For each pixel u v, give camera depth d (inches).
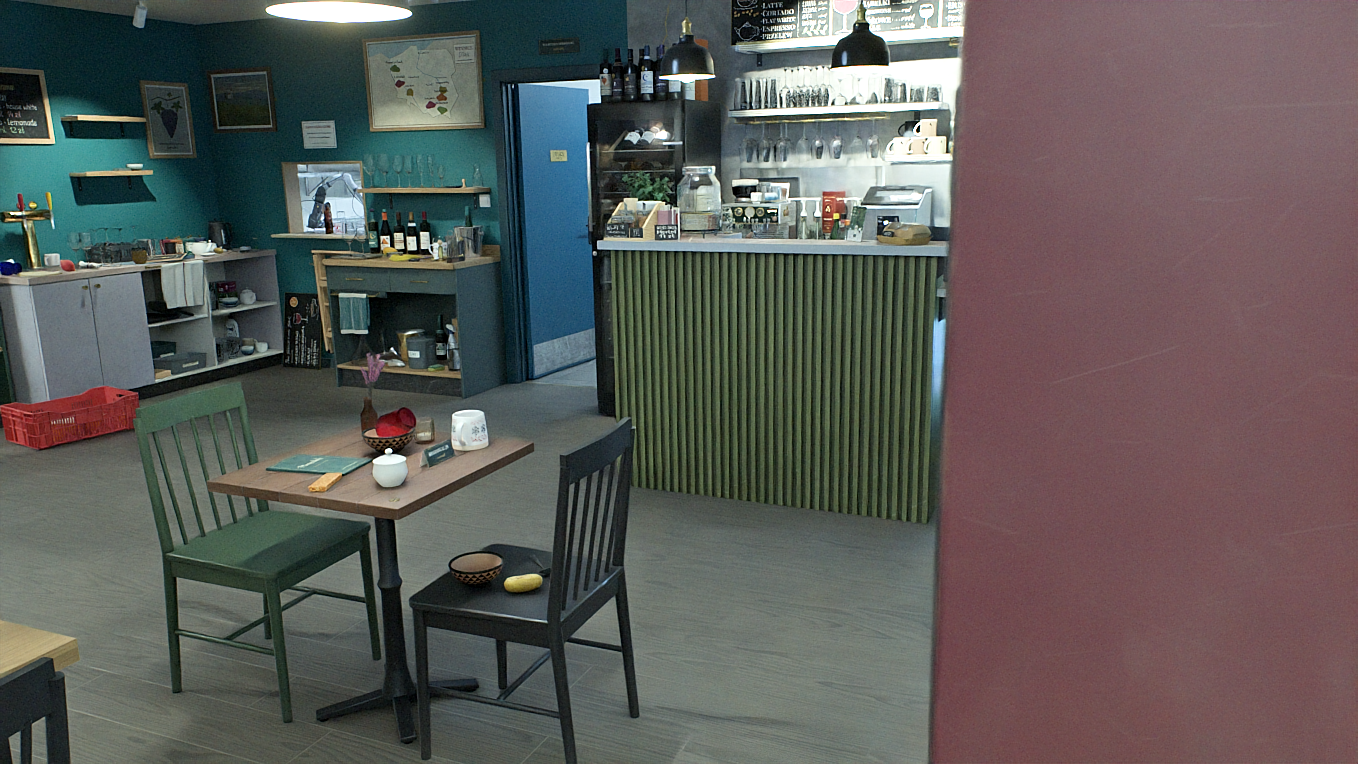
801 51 233.16
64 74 269.62
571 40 255.95
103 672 128.00
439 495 102.30
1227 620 13.19
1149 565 13.44
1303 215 11.94
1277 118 11.85
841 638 132.16
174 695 122.00
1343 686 12.80
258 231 311.87
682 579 151.37
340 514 182.44
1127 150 12.54
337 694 121.17
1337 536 12.48
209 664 129.24
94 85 277.31
